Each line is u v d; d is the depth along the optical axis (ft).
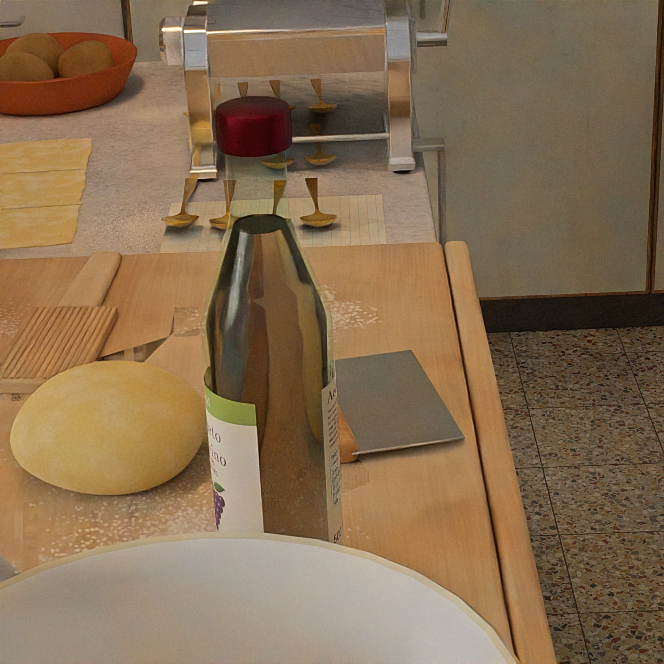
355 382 3.290
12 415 3.276
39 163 4.852
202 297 3.767
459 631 2.074
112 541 2.835
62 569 2.207
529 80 9.109
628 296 9.959
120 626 2.243
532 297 9.673
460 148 9.277
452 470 3.007
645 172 9.346
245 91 5.389
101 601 2.232
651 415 9.023
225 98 5.392
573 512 8.146
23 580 2.179
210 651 2.267
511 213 9.448
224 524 2.575
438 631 2.108
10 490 3.008
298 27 4.530
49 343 3.506
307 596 2.233
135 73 5.703
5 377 3.359
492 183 9.368
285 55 4.557
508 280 9.629
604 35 9.003
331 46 4.547
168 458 2.918
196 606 2.259
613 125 9.225
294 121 5.139
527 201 9.417
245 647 2.262
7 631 2.164
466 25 8.974
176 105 5.344
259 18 4.553
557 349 9.817
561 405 9.171
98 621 2.232
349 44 4.545
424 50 9.032
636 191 9.395
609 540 7.903
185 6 8.918
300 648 2.243
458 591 2.655
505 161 9.312
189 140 4.675
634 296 9.959
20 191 4.640
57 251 4.234
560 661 7.059
